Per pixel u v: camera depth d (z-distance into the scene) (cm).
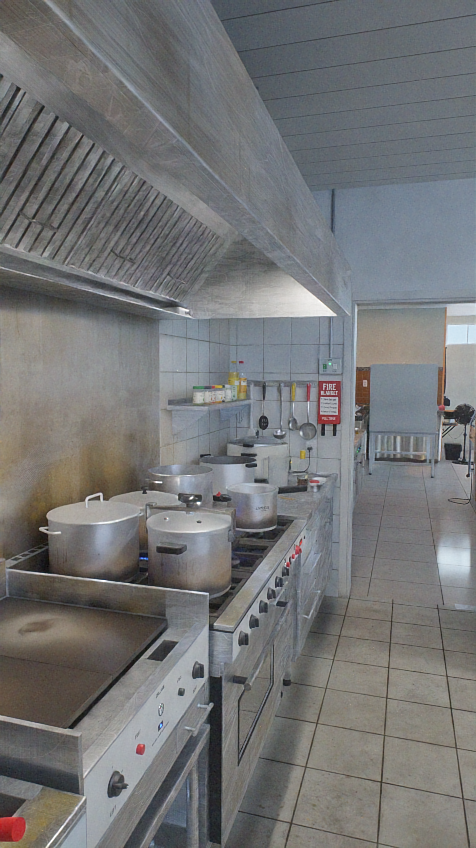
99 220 185.8
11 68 121.8
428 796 212.8
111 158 168.7
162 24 61.0
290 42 212.0
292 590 273.9
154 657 146.8
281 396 398.3
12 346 183.7
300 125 282.9
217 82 78.5
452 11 193.1
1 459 180.4
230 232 268.9
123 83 53.6
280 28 203.4
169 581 170.8
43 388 200.2
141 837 120.4
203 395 302.7
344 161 330.4
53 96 135.4
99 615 161.1
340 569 399.4
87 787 97.5
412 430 873.4
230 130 84.6
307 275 157.3
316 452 398.8
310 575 283.6
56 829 85.5
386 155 321.2
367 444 1061.6
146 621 157.4
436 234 365.4
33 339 193.9
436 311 1046.6
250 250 276.3
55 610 164.2
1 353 178.9
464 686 288.3
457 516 635.2
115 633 150.0
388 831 196.3
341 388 390.3
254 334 404.5
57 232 173.2
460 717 262.1
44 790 93.4
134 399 267.5
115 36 51.6
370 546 522.3
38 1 41.7
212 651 159.9
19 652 139.4
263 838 193.0
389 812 204.9
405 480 849.3
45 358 200.7
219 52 78.9
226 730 165.3
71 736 94.7
